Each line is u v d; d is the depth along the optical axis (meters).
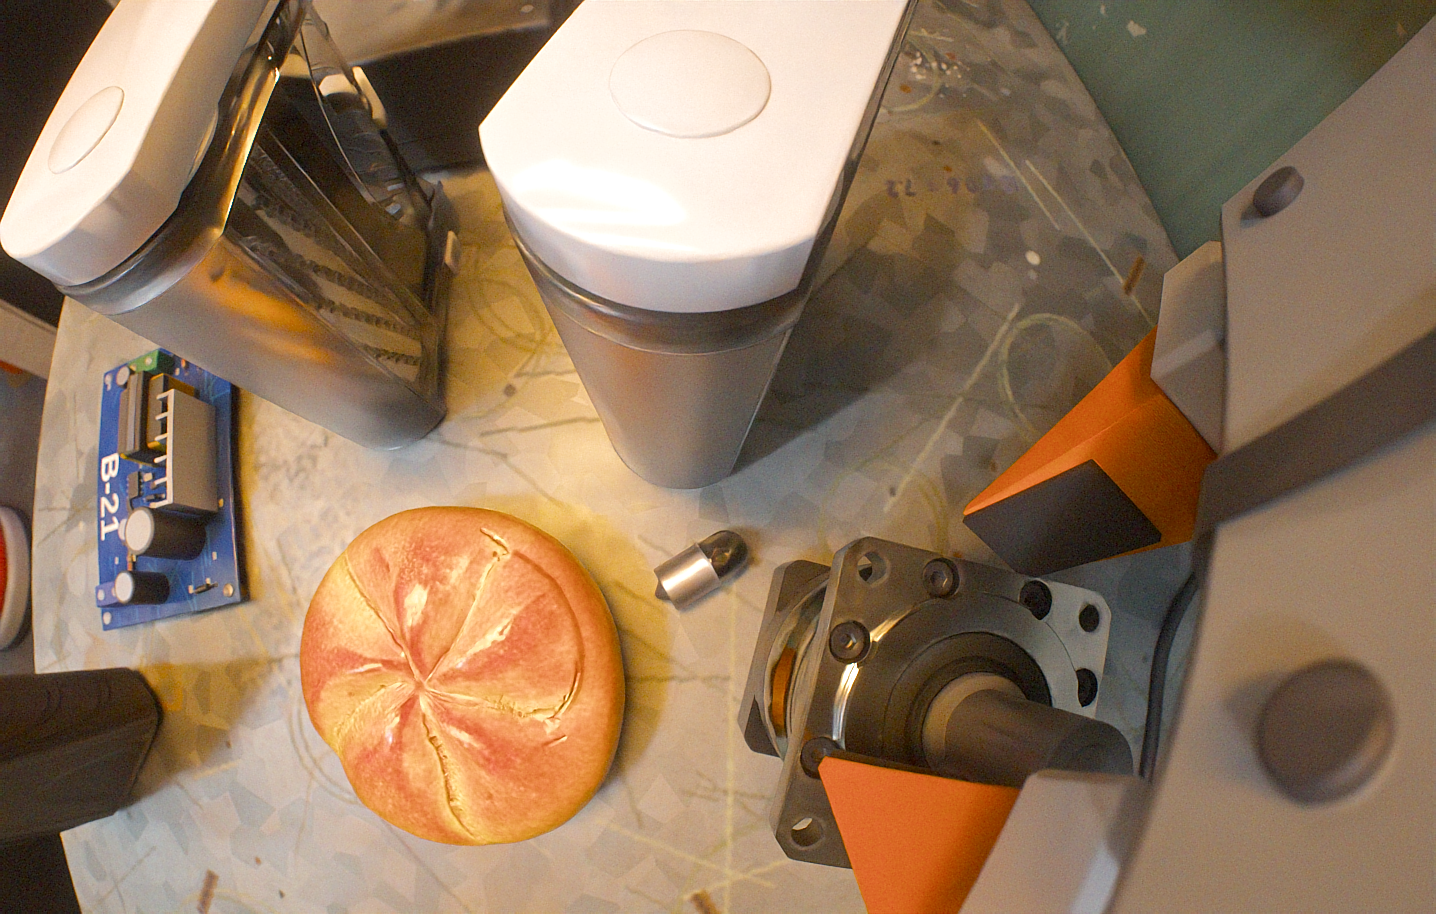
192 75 0.068
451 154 0.209
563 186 0.057
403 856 0.157
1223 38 0.157
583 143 0.059
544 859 0.160
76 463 0.185
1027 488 0.087
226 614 0.174
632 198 0.057
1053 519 0.086
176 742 0.161
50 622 0.167
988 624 0.093
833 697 0.093
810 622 0.119
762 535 0.187
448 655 0.136
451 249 0.199
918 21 0.252
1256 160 0.165
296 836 0.156
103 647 0.167
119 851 0.146
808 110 0.061
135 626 0.170
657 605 0.181
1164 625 0.178
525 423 0.194
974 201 0.222
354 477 0.188
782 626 0.134
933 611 0.093
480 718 0.133
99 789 0.136
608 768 0.145
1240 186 0.177
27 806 0.100
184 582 0.169
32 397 1.049
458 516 0.153
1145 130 0.220
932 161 0.227
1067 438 0.080
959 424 0.198
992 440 0.196
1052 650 0.092
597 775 0.140
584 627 0.146
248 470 0.187
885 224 0.217
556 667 0.138
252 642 0.172
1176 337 0.057
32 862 0.500
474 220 0.213
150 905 0.141
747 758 0.170
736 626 0.180
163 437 0.157
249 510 0.183
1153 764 0.162
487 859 0.159
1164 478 0.068
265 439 0.190
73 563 0.174
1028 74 0.246
